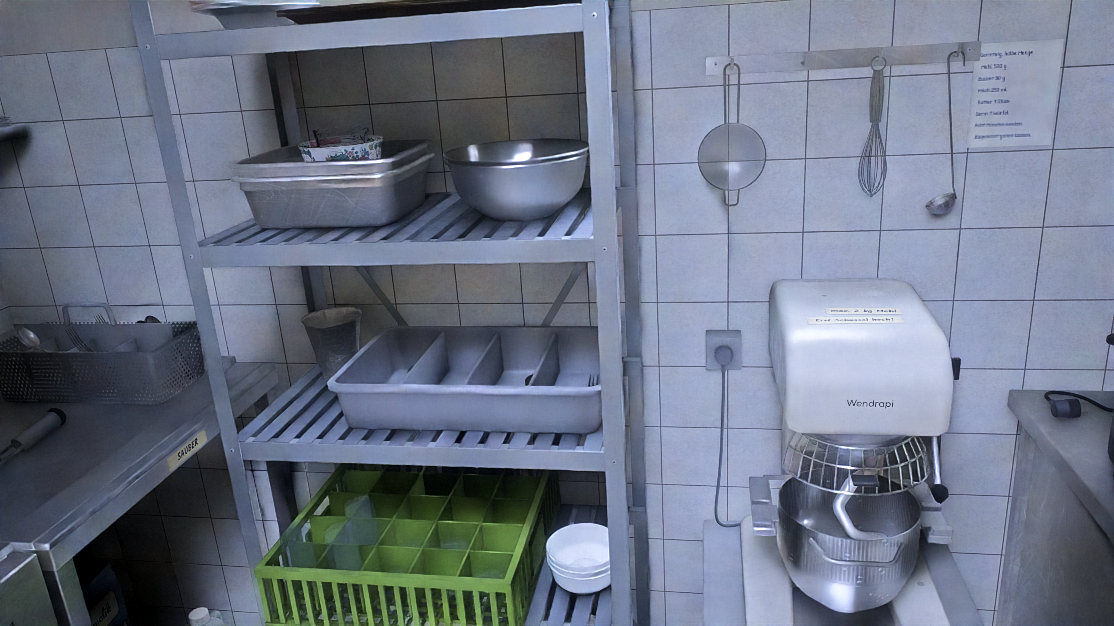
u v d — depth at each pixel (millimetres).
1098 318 1660
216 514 2218
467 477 1888
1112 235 1605
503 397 1495
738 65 1591
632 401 1879
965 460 1805
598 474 1975
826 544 1415
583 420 1488
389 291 1914
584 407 1476
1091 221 1604
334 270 1922
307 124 1817
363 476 1937
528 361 1784
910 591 1579
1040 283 1658
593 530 1737
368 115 1787
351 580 1546
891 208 1661
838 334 1327
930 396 1270
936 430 1290
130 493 1499
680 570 2022
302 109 1808
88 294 2062
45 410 1846
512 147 1605
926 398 1273
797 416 1323
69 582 1368
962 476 1818
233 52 1324
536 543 1725
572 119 1714
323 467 2108
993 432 1774
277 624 1613
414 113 1768
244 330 2017
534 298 1857
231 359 1998
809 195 1680
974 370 1737
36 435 1666
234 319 2011
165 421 1720
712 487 1934
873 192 1657
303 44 1300
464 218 1522
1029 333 1693
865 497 1612
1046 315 1676
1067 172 1583
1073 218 1608
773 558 1701
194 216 1939
